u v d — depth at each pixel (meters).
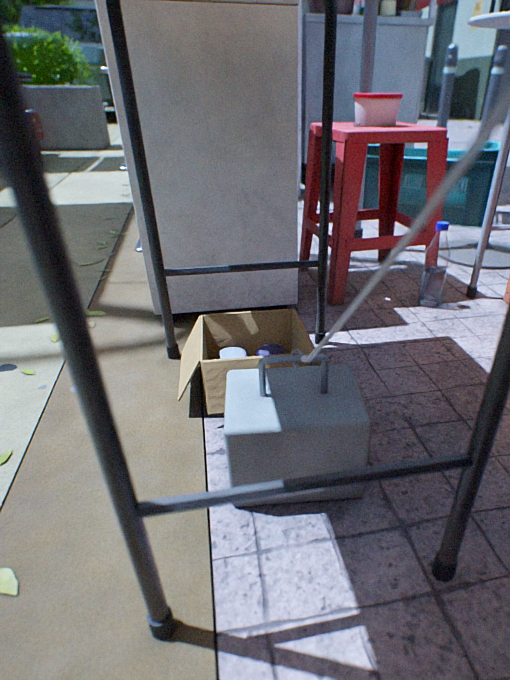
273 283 1.189
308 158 1.352
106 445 0.356
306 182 1.392
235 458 0.616
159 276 0.935
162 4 0.844
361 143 1.108
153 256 0.912
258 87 0.946
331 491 0.673
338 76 2.322
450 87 4.946
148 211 0.863
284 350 0.982
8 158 0.243
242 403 0.641
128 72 0.745
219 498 0.421
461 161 0.224
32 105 4.117
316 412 0.625
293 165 1.043
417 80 2.408
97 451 0.360
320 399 0.651
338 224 1.192
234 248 1.118
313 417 0.615
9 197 2.525
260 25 0.891
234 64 0.916
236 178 1.032
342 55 2.277
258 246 1.127
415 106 2.475
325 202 0.924
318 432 0.606
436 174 1.203
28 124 0.242
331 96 0.824
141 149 0.808
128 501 0.395
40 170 0.254
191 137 0.970
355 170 1.136
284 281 1.192
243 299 1.195
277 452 0.618
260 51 0.914
